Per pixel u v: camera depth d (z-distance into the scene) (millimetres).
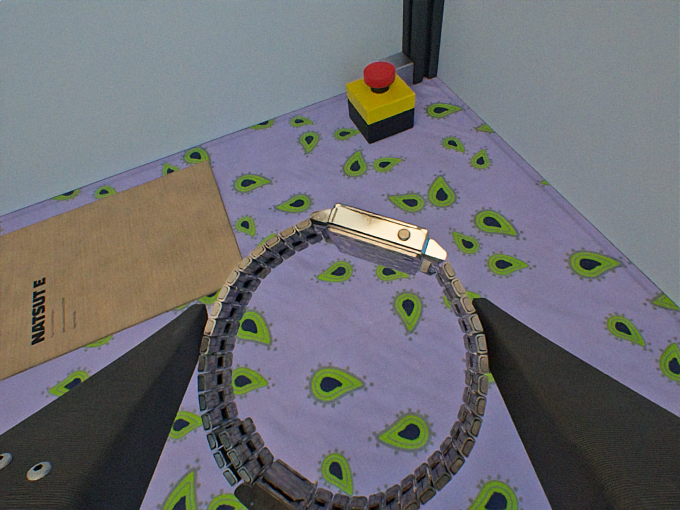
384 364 371
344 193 494
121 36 439
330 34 530
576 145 407
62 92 457
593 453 64
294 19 497
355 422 345
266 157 546
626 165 363
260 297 425
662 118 317
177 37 461
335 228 103
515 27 422
